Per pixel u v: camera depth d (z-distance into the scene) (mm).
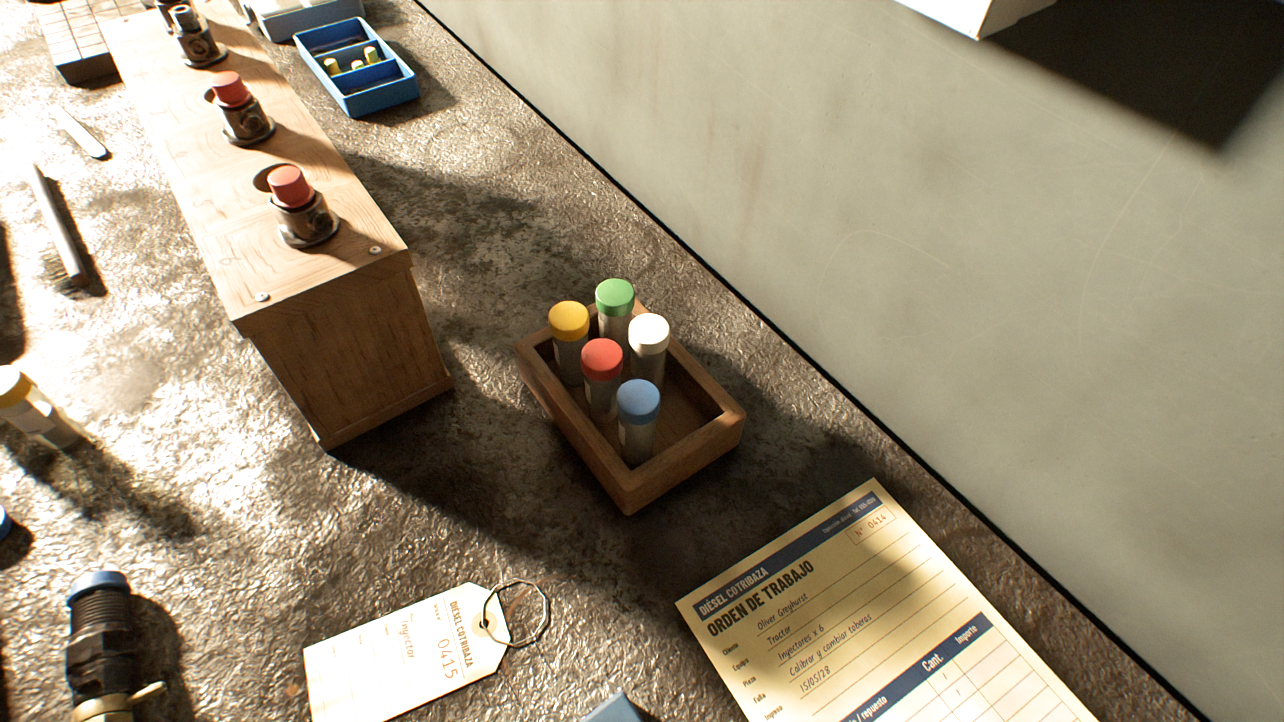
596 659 349
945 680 344
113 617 340
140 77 456
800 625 360
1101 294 290
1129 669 349
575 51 570
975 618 364
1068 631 361
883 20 317
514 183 594
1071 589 383
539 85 658
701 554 385
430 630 356
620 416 369
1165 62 234
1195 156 239
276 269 343
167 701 334
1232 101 224
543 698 337
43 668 343
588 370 381
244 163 398
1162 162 249
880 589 373
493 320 494
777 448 429
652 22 464
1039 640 358
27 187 582
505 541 388
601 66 546
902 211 359
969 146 310
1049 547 382
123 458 419
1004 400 360
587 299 508
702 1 413
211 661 346
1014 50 274
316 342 360
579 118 620
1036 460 361
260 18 722
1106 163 265
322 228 349
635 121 541
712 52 427
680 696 339
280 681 341
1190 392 278
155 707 333
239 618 360
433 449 426
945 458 420
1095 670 349
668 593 371
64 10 739
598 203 578
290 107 435
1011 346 341
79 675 319
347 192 382
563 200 580
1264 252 235
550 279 521
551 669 346
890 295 395
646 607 366
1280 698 307
